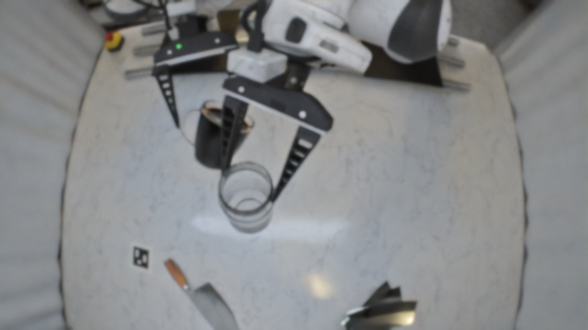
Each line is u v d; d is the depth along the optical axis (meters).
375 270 0.652
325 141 0.729
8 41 0.370
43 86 0.558
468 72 0.790
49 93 0.593
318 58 0.214
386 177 0.707
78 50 0.693
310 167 0.714
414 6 0.203
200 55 0.341
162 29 0.815
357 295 0.638
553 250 0.514
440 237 0.668
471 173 0.708
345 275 0.651
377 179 0.706
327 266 0.657
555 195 0.543
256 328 0.617
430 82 0.735
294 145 0.276
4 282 0.378
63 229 0.665
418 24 0.209
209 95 0.762
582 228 0.407
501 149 0.725
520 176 0.704
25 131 0.497
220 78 0.775
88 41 0.740
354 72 0.764
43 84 0.556
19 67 0.437
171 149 0.726
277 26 0.203
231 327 0.612
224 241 0.671
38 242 0.545
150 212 0.686
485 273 0.636
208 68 0.744
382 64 0.745
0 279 0.367
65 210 0.681
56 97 0.631
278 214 0.687
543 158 0.601
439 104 0.757
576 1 0.360
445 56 0.768
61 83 0.644
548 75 0.544
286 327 0.619
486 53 0.816
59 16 0.544
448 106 0.756
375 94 0.761
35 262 0.527
